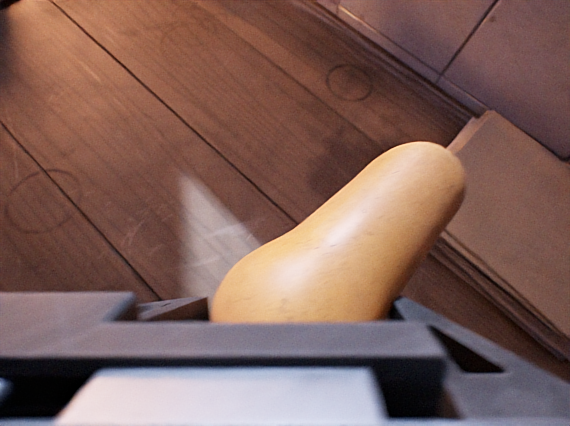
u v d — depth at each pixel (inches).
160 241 11.38
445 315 11.35
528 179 12.63
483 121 13.46
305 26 16.59
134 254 11.11
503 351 2.76
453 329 3.09
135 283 10.74
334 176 13.17
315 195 12.73
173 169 12.56
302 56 15.71
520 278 10.91
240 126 13.69
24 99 13.16
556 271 11.16
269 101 14.39
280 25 16.43
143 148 12.80
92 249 11.04
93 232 11.27
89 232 11.26
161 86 14.12
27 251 10.80
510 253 11.26
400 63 16.20
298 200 12.57
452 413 2.29
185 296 10.73
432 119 14.93
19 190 11.61
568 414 2.13
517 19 11.73
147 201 11.93
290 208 12.40
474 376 2.47
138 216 11.67
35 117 12.87
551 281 10.99
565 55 11.47
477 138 13.13
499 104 14.55
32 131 12.61
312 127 14.05
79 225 11.32
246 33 15.96
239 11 16.54
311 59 15.69
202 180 12.50
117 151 12.63
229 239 11.67
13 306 1.99
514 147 13.18
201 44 15.36
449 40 14.09
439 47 14.65
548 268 11.18
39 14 15.09
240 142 13.37
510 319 11.53
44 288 10.40
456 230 11.38
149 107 13.62
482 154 12.89
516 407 2.19
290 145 13.56
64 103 13.27
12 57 13.94
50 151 12.35
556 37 11.28
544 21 11.20
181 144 13.05
